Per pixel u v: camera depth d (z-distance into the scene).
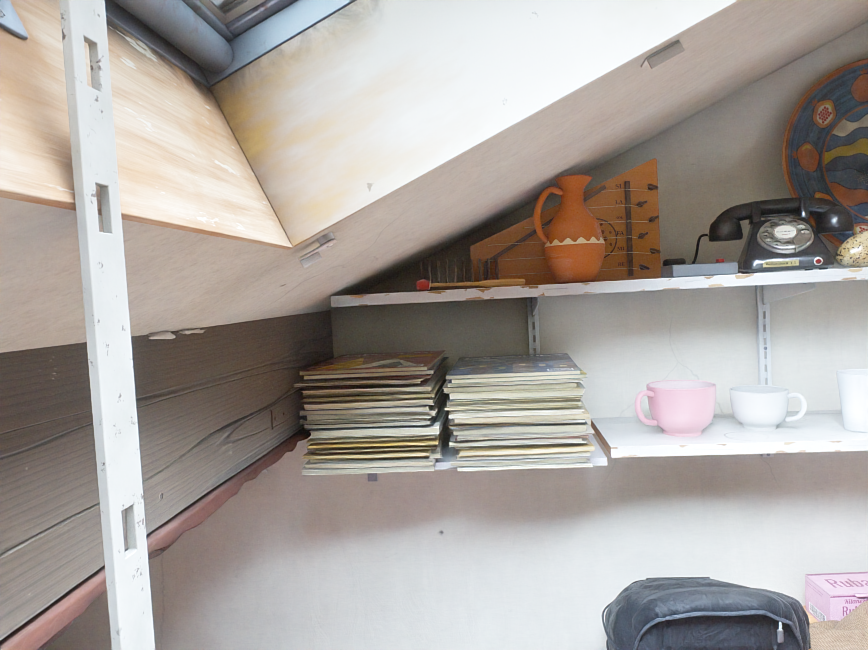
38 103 0.307
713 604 1.035
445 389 1.057
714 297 1.293
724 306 1.292
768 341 1.275
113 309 0.311
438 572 1.376
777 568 1.310
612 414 1.324
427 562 1.377
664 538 1.328
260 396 0.954
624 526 1.334
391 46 0.584
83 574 0.544
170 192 0.401
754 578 1.315
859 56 1.244
